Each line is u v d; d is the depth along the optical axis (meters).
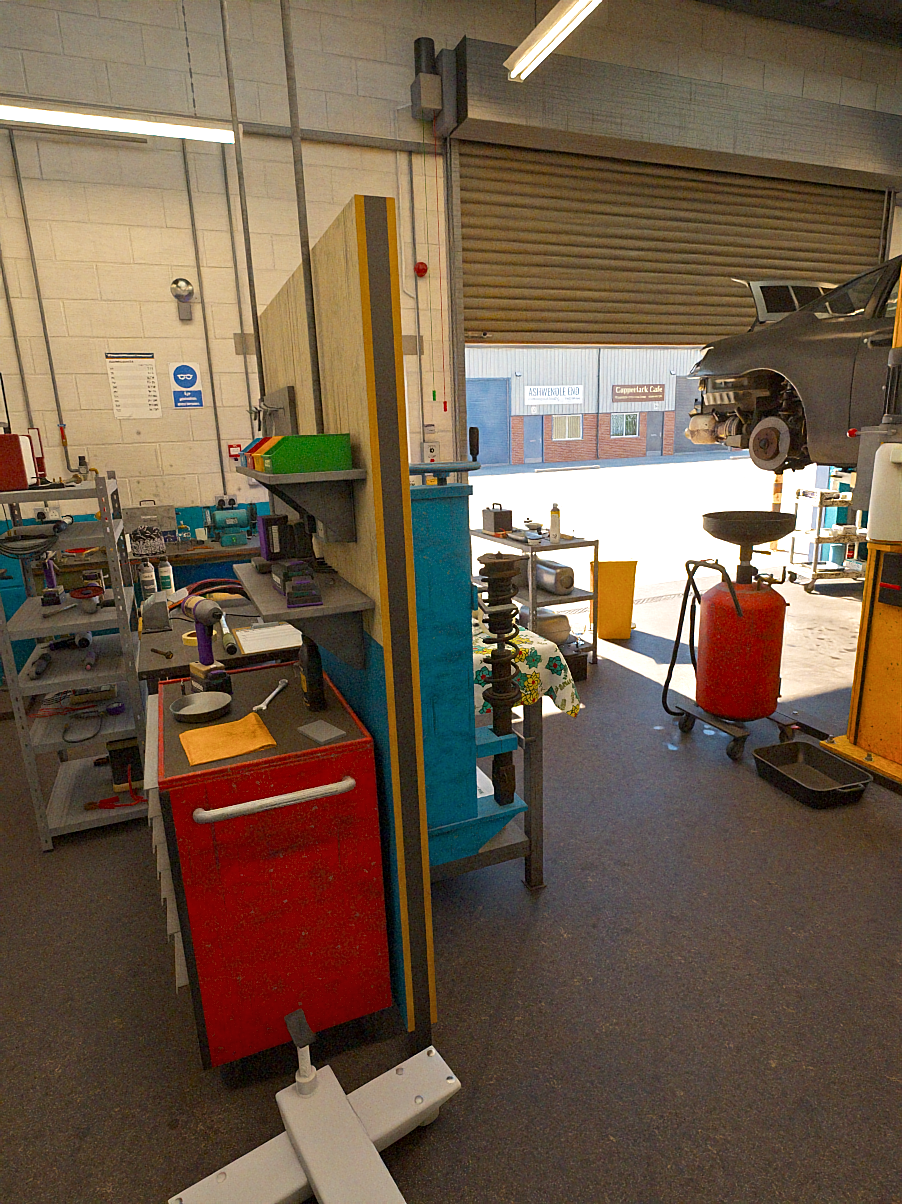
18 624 2.645
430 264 5.173
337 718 1.715
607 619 5.203
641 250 5.731
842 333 3.735
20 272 4.259
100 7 4.121
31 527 2.990
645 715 3.839
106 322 4.484
